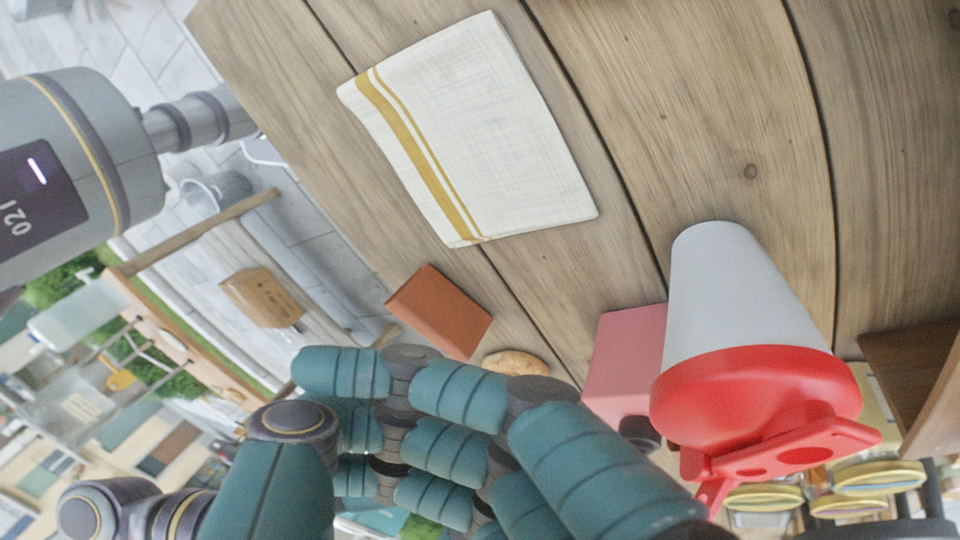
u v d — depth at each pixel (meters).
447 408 0.131
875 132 0.190
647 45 0.210
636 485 0.078
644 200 0.286
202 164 1.617
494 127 0.278
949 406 0.148
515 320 0.429
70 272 2.557
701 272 0.219
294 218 1.656
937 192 0.194
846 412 0.121
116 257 2.581
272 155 1.070
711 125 0.231
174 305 2.796
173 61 1.241
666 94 0.228
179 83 1.314
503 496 0.115
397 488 0.148
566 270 0.358
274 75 0.305
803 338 0.144
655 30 0.202
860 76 0.173
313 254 1.791
